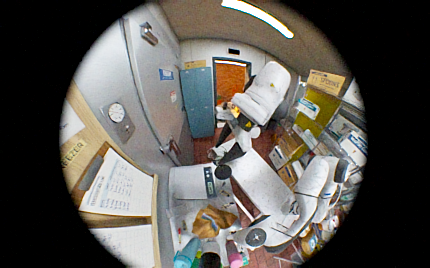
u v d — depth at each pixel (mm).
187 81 1092
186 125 1414
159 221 178
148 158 347
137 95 229
